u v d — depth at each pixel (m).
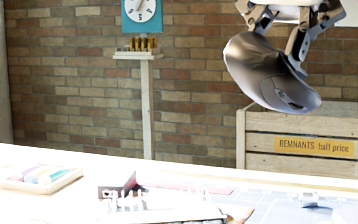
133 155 3.663
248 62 0.602
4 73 3.928
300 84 0.595
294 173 2.765
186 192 1.110
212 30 3.274
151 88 3.278
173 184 1.155
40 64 3.827
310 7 0.617
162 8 3.375
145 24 3.155
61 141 3.881
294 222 0.939
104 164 1.326
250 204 1.034
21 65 3.897
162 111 3.513
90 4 3.572
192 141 3.469
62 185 1.165
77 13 3.625
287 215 0.972
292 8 0.642
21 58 3.885
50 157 1.395
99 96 3.680
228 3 3.202
